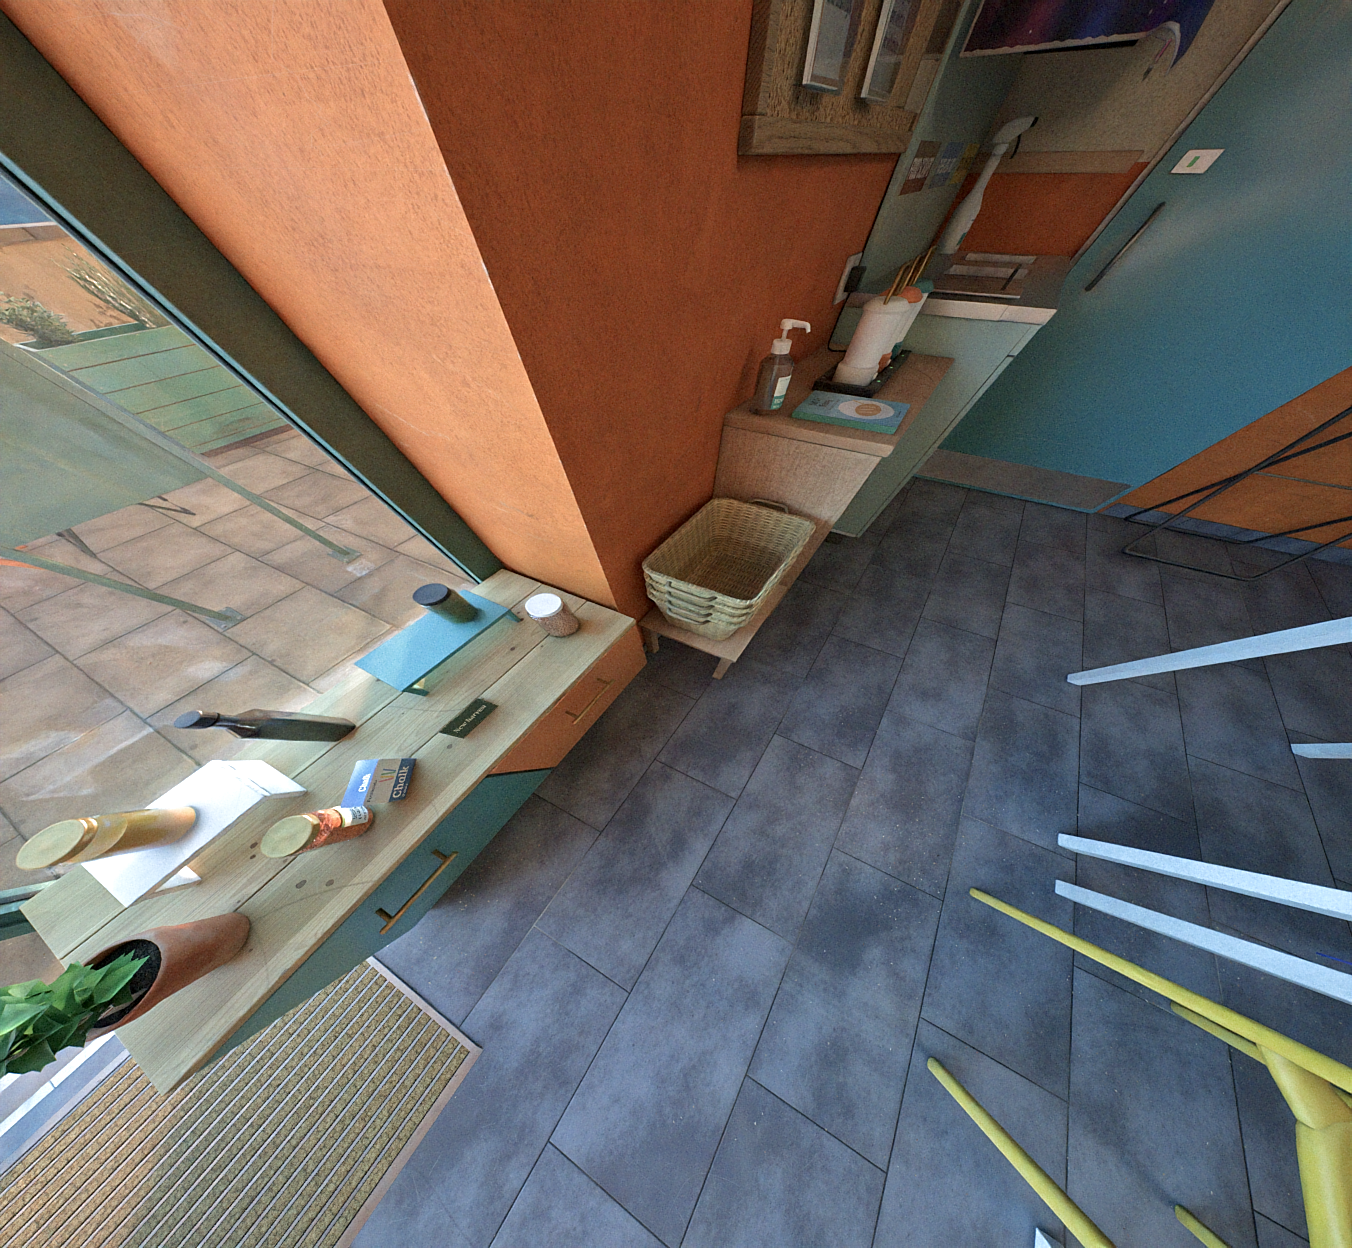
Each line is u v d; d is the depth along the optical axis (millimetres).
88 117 257
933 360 832
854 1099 650
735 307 499
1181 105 847
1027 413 1452
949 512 1710
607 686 779
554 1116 641
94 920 470
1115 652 1225
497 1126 635
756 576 909
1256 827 906
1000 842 890
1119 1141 620
